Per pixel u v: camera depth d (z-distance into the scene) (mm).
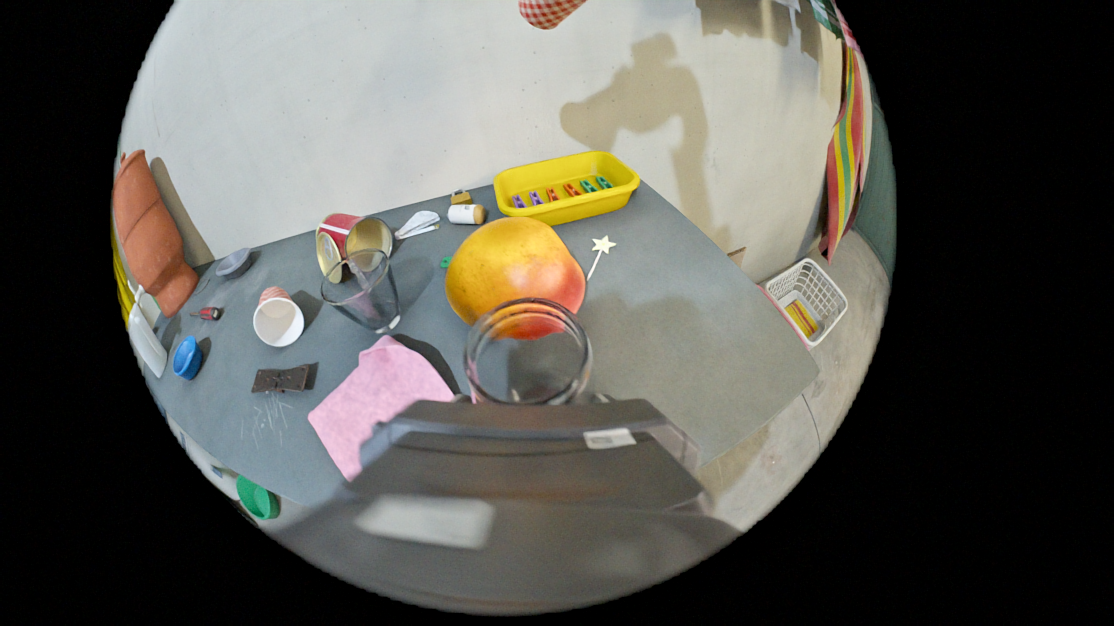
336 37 404
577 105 539
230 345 312
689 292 276
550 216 418
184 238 543
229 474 443
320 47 407
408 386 244
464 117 525
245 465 145
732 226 805
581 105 540
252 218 562
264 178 517
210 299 430
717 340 219
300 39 388
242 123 441
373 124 505
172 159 415
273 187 533
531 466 53
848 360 467
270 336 302
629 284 309
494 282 224
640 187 480
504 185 526
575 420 75
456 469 51
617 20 451
